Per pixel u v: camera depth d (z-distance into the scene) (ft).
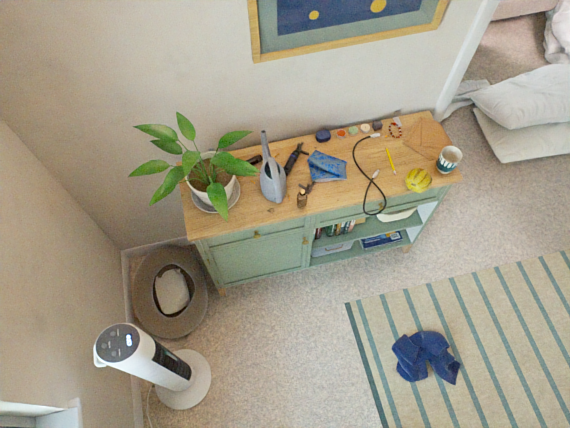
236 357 7.199
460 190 8.514
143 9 3.824
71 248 5.599
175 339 7.343
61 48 3.971
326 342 7.282
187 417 6.815
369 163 5.710
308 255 6.872
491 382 6.954
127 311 7.293
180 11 3.925
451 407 6.804
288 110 5.476
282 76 4.934
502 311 7.447
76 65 4.167
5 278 3.956
